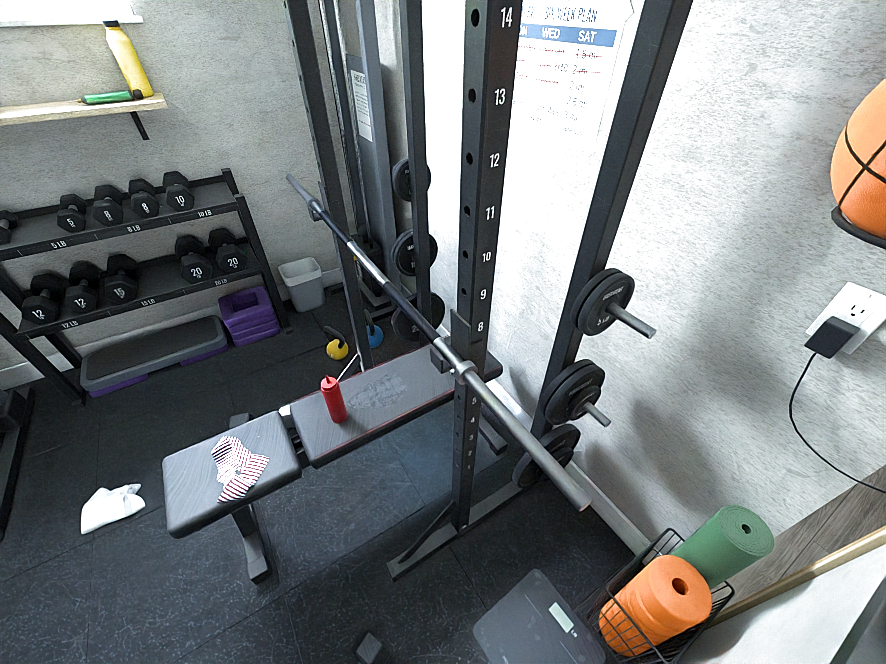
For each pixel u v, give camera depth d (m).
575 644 1.159
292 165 2.080
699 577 0.917
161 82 1.622
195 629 1.207
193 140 1.790
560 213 1.114
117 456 1.659
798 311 0.709
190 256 1.798
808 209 0.646
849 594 0.634
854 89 0.555
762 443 0.854
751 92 0.654
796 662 0.587
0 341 1.831
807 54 0.582
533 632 1.181
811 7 0.562
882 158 0.394
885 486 1.561
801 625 0.678
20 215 1.595
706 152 0.743
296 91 1.898
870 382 0.658
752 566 1.344
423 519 1.458
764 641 0.746
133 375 1.927
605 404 1.243
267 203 2.122
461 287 0.684
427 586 1.294
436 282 2.007
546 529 1.430
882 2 0.508
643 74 0.600
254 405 1.863
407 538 1.408
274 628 1.209
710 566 0.903
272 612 1.240
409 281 2.332
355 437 1.221
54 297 1.736
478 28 0.430
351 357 2.107
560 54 0.931
